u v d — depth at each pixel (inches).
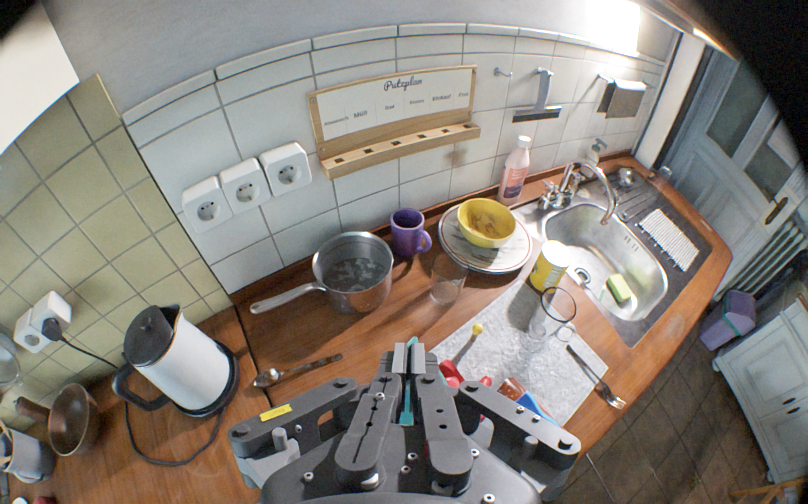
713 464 43.17
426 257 30.60
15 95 4.27
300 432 4.72
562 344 25.13
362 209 28.22
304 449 4.86
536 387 23.63
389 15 14.30
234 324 28.64
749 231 33.80
